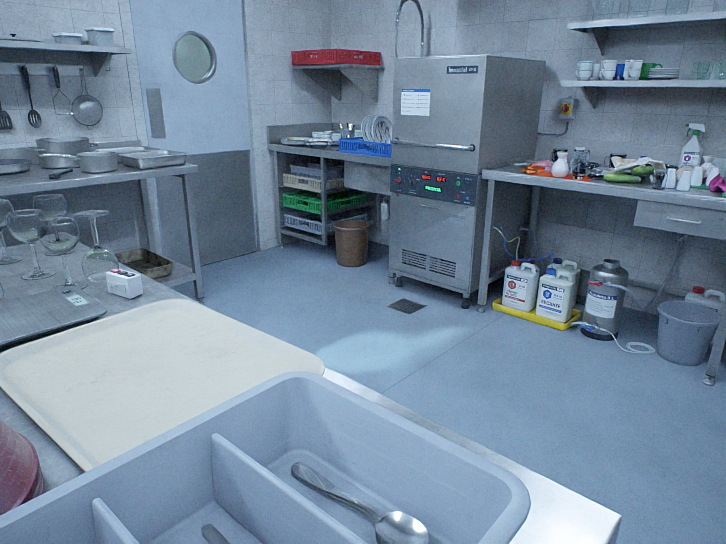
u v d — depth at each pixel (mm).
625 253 3194
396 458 541
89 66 3051
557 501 568
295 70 4178
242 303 3281
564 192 3356
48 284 1176
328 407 601
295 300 3334
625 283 2737
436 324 3011
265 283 3619
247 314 3123
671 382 2433
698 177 2478
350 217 4227
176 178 3627
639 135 2981
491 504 471
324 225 3962
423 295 3432
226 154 3882
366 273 3830
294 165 4160
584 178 2683
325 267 3950
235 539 513
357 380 2429
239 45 3753
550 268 3031
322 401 607
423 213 3224
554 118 3282
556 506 562
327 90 4323
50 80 2923
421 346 2753
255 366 827
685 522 1645
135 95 3283
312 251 4333
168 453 510
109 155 2675
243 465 499
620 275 2709
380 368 2534
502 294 3459
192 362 838
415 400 2277
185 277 3117
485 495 474
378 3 3962
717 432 2080
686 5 2684
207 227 3906
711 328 2482
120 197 3369
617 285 2659
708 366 2392
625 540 1578
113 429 673
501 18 3352
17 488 510
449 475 498
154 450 498
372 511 519
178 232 3736
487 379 2446
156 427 677
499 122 2941
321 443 618
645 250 3112
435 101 2951
